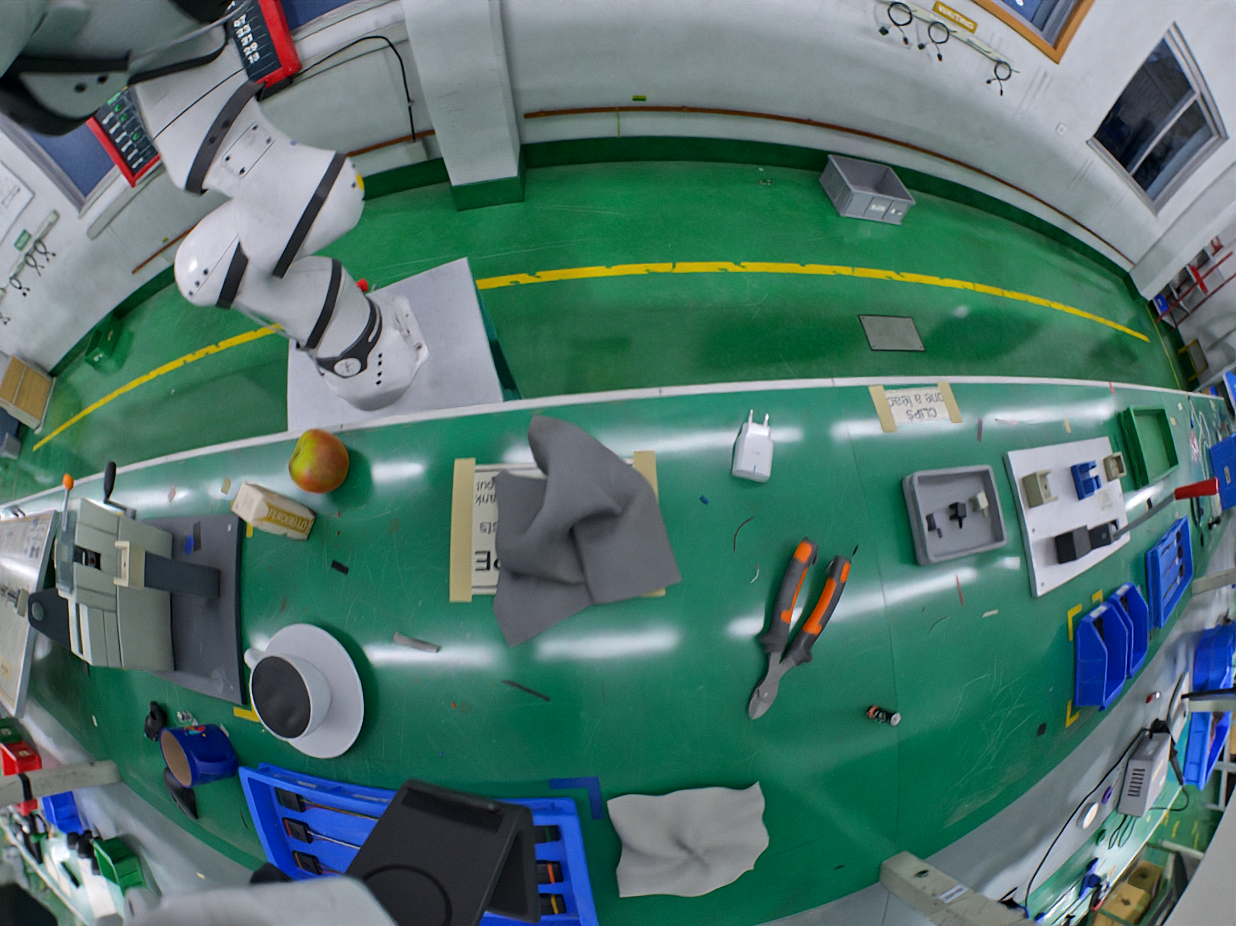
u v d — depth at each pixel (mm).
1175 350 1986
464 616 419
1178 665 339
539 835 330
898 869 294
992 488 452
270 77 809
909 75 1188
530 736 383
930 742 377
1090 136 938
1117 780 281
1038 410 526
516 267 1554
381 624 411
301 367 644
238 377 1392
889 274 1630
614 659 412
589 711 394
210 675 356
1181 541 440
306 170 281
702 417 496
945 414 511
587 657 411
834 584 413
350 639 403
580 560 435
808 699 400
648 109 1513
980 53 875
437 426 484
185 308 1535
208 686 351
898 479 479
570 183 1727
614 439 484
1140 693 346
